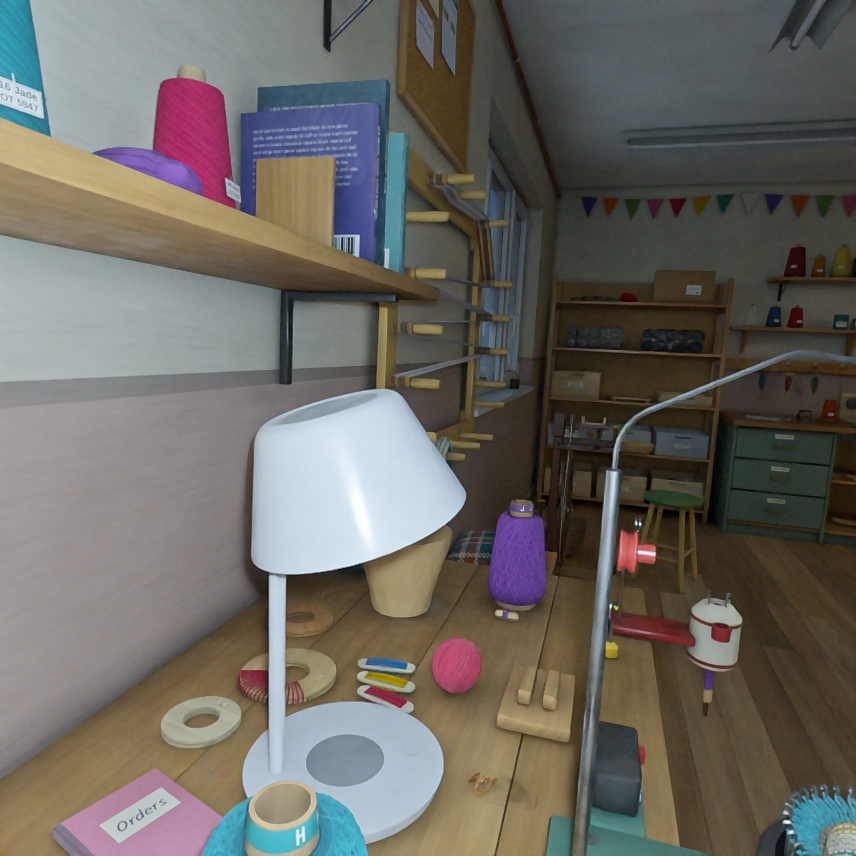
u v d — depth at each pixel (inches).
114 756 23.72
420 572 35.80
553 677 28.48
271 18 35.27
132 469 27.79
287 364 38.81
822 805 17.72
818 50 101.75
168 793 21.45
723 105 125.36
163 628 30.76
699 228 184.38
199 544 32.98
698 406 174.86
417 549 35.10
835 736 78.65
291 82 37.89
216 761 23.70
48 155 12.45
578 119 136.51
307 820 12.47
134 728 25.43
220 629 34.31
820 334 178.77
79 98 23.51
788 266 173.30
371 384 55.00
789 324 175.80
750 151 152.04
